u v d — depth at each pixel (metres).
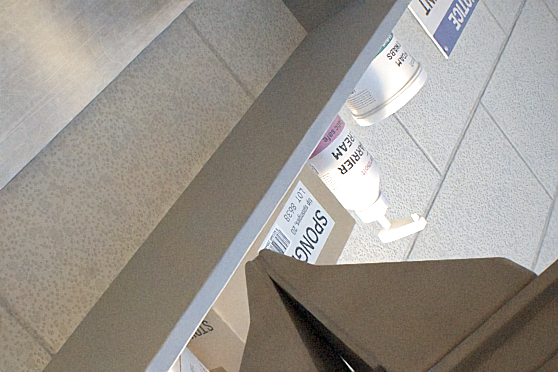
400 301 0.119
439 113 1.222
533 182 1.335
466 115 1.268
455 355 0.100
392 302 0.120
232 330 0.629
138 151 0.845
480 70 1.339
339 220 0.765
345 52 0.840
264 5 1.044
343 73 0.778
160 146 0.865
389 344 0.112
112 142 0.827
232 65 0.973
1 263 0.712
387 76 0.928
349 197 0.858
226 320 0.627
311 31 1.067
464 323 0.104
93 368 0.610
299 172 0.687
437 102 1.228
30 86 0.769
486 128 1.294
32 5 0.799
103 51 0.837
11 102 0.751
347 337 0.123
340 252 0.749
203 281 0.590
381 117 0.945
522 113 1.384
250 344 0.143
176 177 0.866
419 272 0.122
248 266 0.174
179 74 0.914
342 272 0.140
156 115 0.875
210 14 0.976
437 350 0.103
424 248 1.097
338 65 0.817
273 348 0.136
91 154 0.807
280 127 0.785
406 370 0.105
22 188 0.748
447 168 1.190
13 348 0.695
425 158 1.163
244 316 0.641
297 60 0.982
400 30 1.225
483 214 1.212
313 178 0.761
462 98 1.276
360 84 0.935
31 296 0.720
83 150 0.802
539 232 1.298
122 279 0.753
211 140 0.914
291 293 0.149
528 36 1.488
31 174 0.758
